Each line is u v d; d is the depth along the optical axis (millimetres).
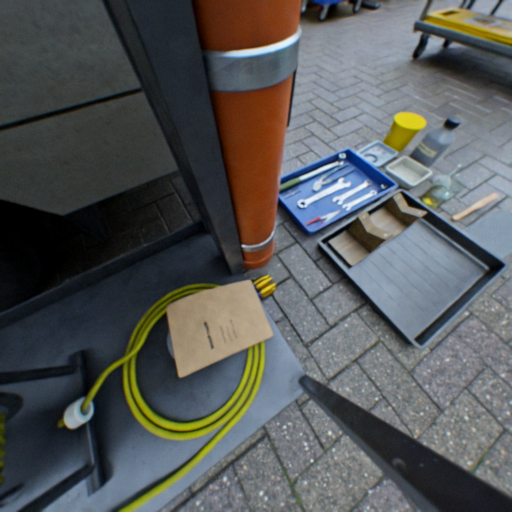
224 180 236
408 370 524
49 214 808
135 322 452
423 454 106
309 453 447
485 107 1137
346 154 913
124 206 822
